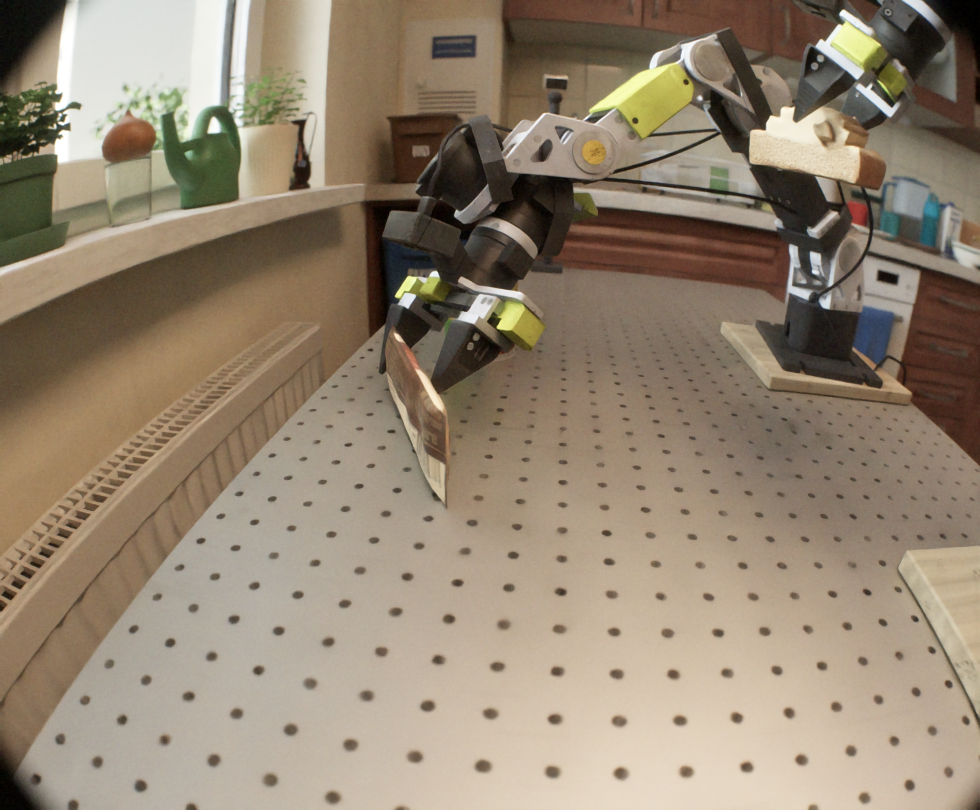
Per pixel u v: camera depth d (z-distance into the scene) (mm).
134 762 143
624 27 1214
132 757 144
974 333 1221
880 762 151
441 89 1352
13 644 242
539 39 1442
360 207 1236
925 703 172
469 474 355
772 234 1202
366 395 461
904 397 493
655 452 389
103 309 455
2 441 322
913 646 205
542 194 416
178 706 174
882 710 175
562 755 176
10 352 325
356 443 385
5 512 323
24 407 350
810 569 269
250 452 657
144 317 531
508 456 377
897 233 1373
